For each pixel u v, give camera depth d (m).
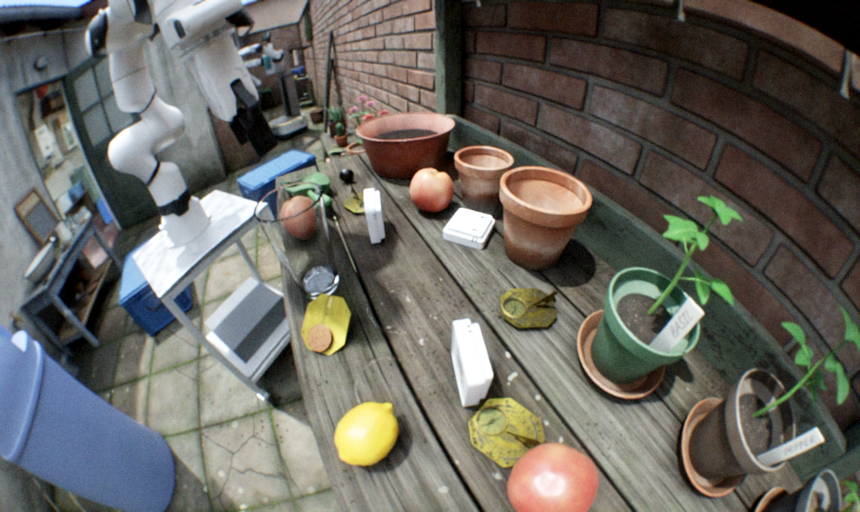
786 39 0.087
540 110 0.540
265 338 0.980
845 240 0.091
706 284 0.194
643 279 0.283
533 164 0.524
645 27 0.261
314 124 3.954
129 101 0.361
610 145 0.417
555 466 0.169
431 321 0.361
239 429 0.879
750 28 0.125
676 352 0.214
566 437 0.241
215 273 1.569
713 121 0.239
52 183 1.665
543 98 0.518
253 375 0.885
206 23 0.150
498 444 0.237
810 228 0.143
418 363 0.316
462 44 0.655
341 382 0.296
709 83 0.220
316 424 0.257
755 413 0.140
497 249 0.461
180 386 0.968
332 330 0.333
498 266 0.432
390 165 0.617
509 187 0.417
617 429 0.238
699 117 0.260
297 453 0.847
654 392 0.266
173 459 0.692
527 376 0.309
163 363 1.042
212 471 0.712
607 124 0.412
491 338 0.339
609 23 0.308
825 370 0.113
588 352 0.310
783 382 0.157
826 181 0.107
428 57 0.839
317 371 0.305
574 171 0.521
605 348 0.264
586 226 0.455
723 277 0.289
